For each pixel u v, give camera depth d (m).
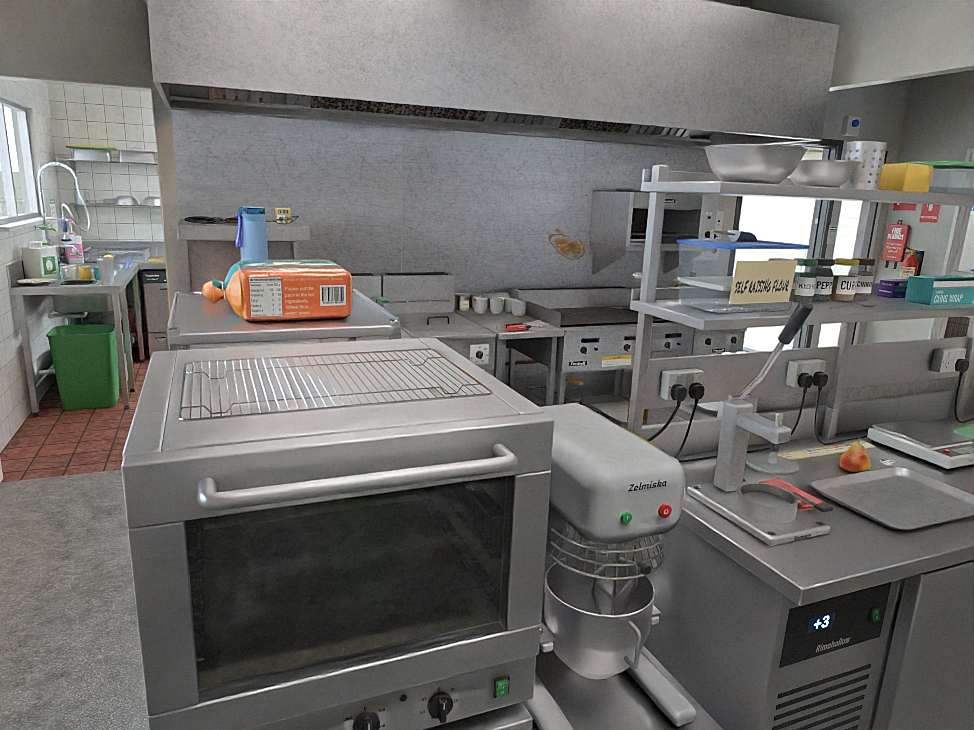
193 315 1.573
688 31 3.262
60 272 5.214
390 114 3.685
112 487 3.576
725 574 1.473
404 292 3.932
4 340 4.185
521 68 2.988
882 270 5.629
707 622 1.539
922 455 1.926
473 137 4.049
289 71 2.633
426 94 2.857
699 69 3.338
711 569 1.515
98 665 2.263
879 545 1.447
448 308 4.064
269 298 1.502
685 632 1.616
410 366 1.197
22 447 4.060
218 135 3.521
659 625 1.713
